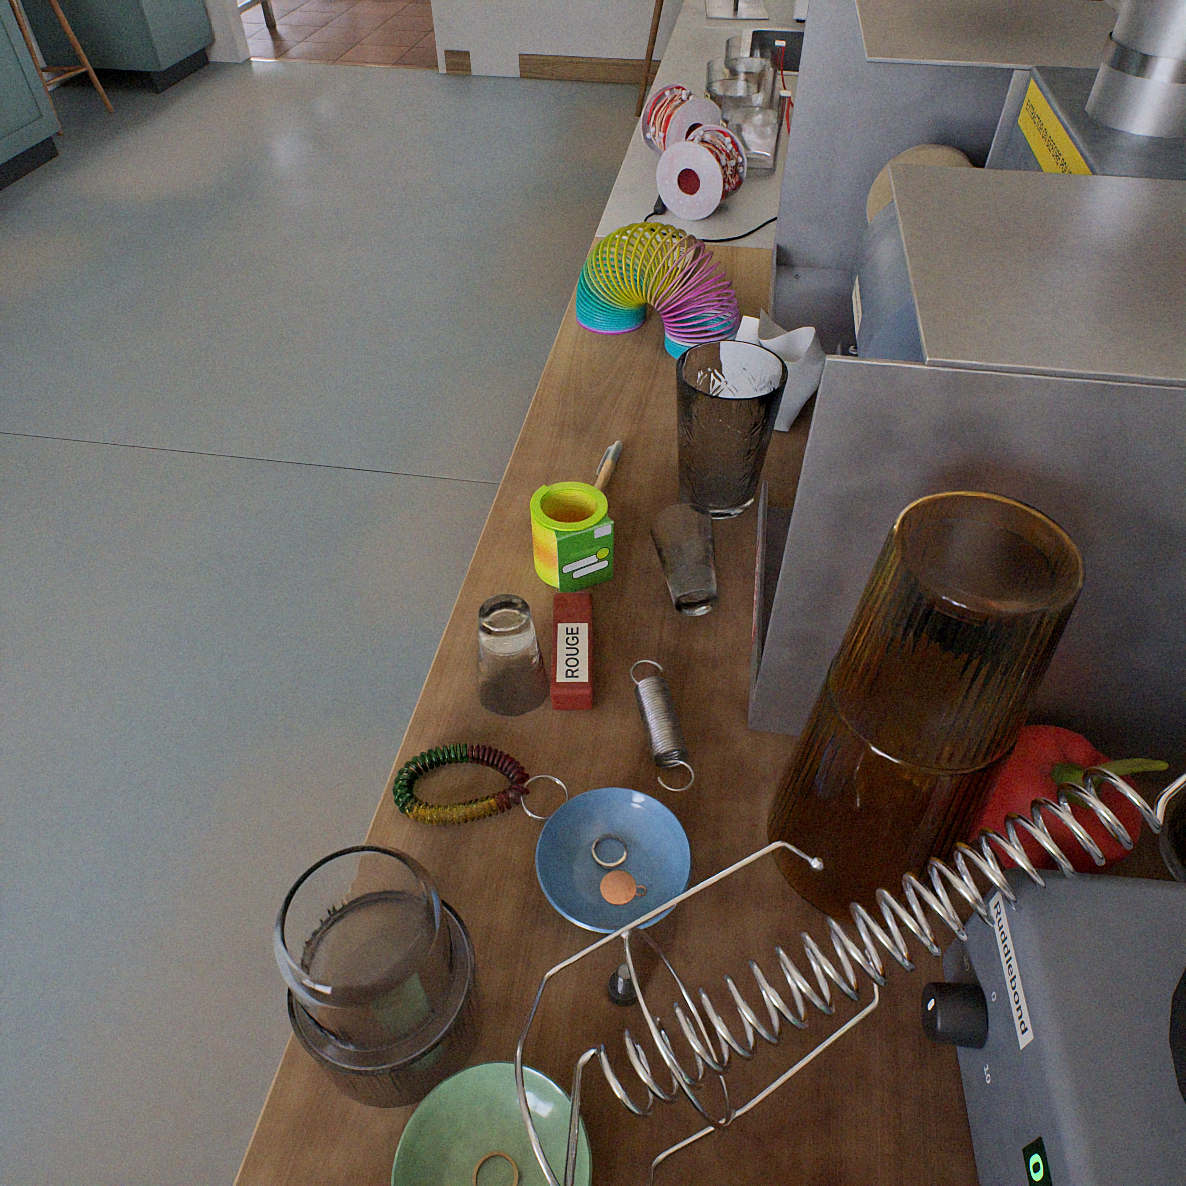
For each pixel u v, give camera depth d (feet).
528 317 8.986
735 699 1.867
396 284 9.483
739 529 2.252
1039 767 1.483
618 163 12.007
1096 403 1.173
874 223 2.321
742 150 3.537
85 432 7.540
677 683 1.897
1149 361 1.160
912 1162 1.275
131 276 9.586
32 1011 4.210
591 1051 1.225
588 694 1.797
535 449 2.489
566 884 1.545
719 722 1.825
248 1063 4.053
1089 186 1.582
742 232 3.519
